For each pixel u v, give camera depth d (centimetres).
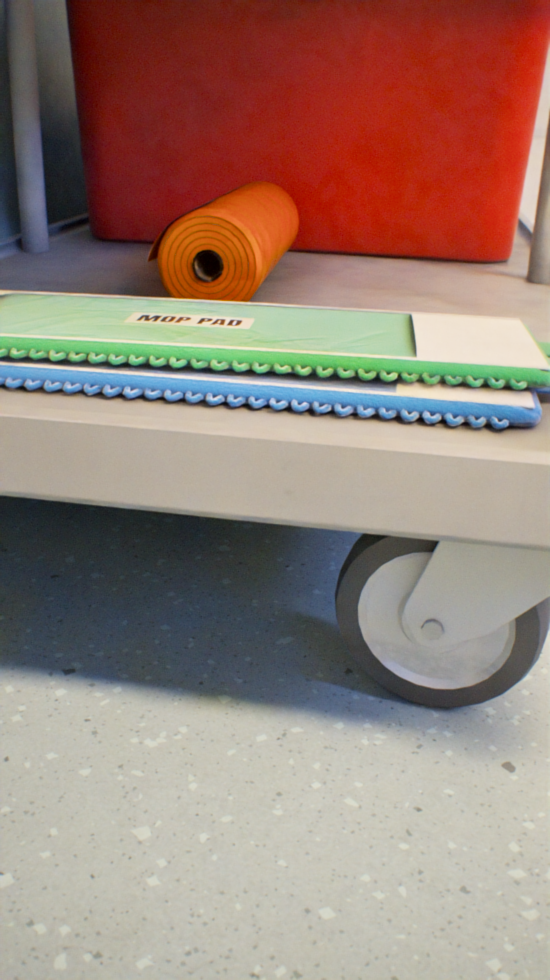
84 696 48.8
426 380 41.0
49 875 37.2
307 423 39.8
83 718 47.0
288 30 75.9
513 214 81.5
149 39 78.2
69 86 107.0
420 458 33.9
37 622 55.5
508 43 73.4
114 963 33.4
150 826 40.1
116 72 80.0
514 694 50.1
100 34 78.7
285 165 81.4
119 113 81.8
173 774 43.3
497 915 36.0
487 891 37.2
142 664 51.8
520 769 44.3
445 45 74.3
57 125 104.9
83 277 70.5
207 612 57.3
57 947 34.0
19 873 37.3
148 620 56.2
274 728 46.8
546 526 34.2
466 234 81.5
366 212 82.2
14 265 75.0
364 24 74.7
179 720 47.2
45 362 44.0
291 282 70.9
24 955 33.5
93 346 43.0
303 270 76.2
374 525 35.5
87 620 55.9
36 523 68.3
